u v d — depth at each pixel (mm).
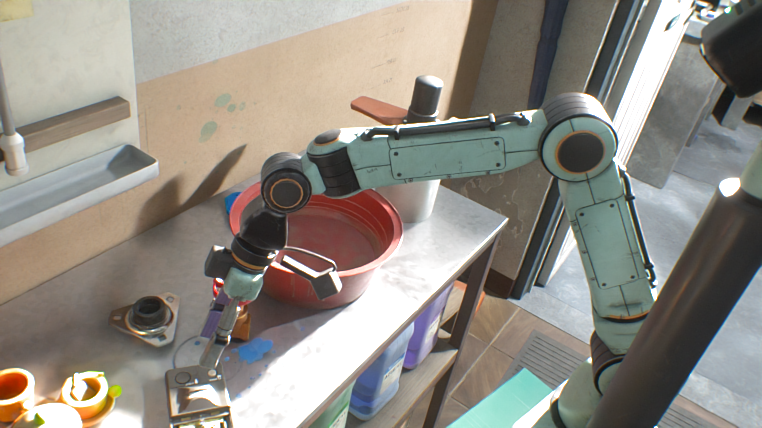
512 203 2215
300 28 1217
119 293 965
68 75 836
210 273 625
